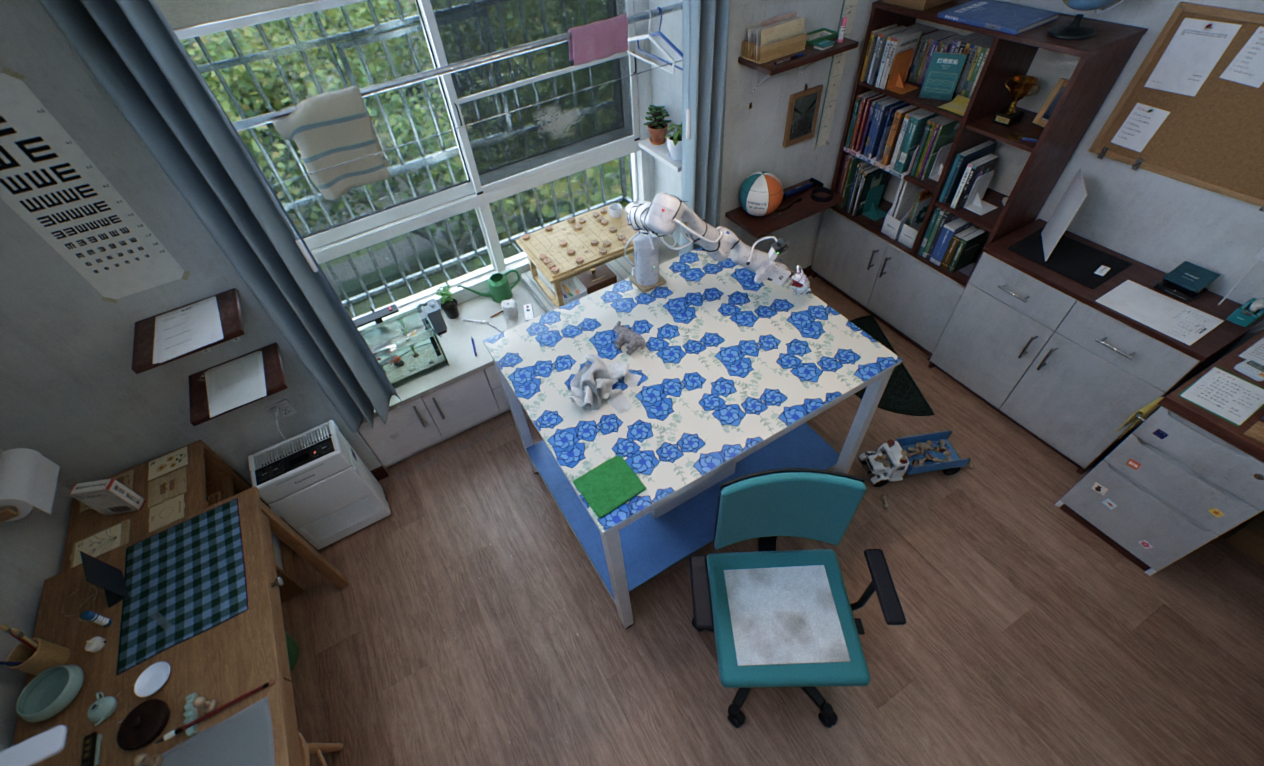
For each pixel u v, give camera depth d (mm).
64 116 1391
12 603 1593
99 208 1534
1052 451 2531
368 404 2319
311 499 2258
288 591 2328
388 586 2360
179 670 1480
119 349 1783
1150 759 1775
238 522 1773
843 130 2838
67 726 1415
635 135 2809
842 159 2919
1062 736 1827
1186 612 2047
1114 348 2052
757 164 2686
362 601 2325
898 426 2693
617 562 1703
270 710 1394
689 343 1956
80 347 1726
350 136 1806
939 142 2457
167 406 1977
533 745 1925
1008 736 1836
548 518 2518
